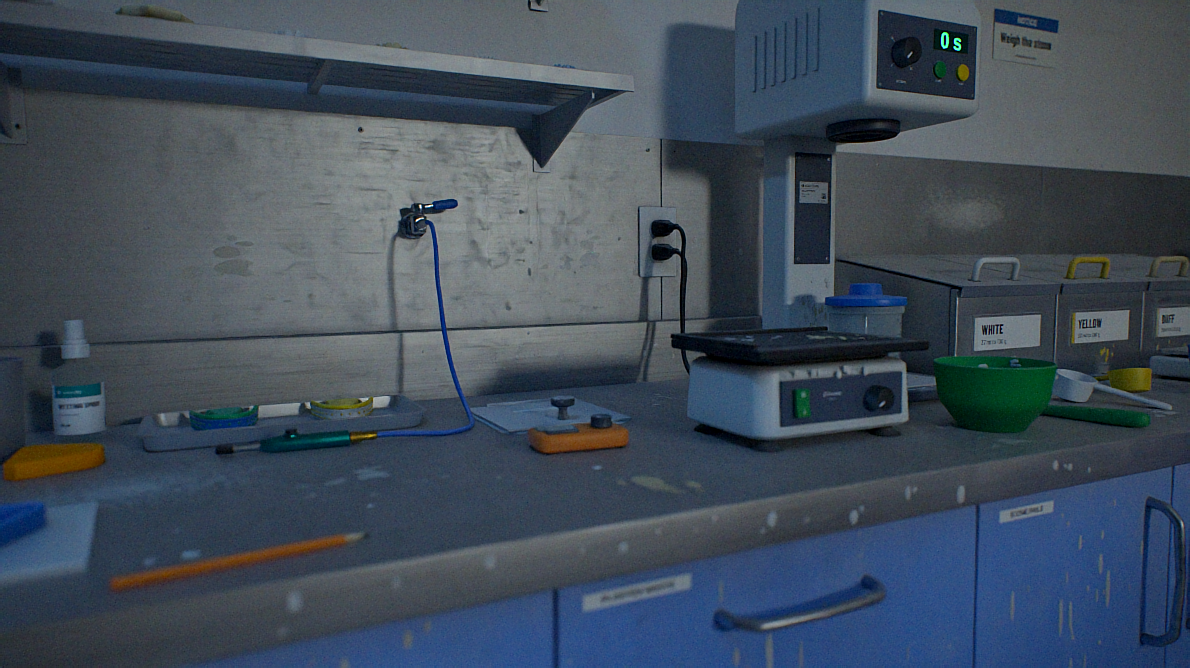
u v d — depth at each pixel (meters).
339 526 0.565
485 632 0.551
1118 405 1.028
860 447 0.799
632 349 1.274
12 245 0.924
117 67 0.960
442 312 1.018
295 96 1.049
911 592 0.737
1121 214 1.849
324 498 0.637
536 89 1.087
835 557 0.692
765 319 1.255
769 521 0.625
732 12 1.342
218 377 1.009
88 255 0.957
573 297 1.244
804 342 0.819
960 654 0.773
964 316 1.174
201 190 1.005
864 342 0.814
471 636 0.546
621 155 1.264
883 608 0.722
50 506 0.626
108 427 0.951
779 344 0.795
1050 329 1.263
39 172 0.930
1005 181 1.667
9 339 0.929
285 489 0.665
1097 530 0.857
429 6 1.118
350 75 1.002
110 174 0.961
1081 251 1.795
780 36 1.110
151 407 0.979
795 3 1.079
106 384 0.956
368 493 0.650
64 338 0.952
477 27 1.150
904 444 0.810
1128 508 0.879
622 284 1.282
